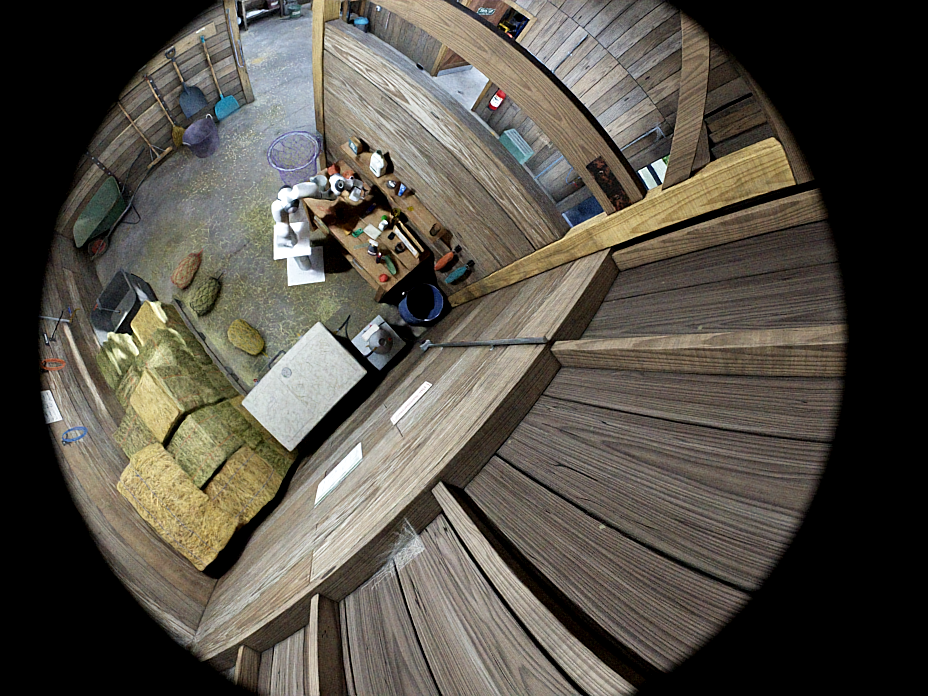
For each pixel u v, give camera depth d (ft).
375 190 7.253
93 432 2.739
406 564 1.964
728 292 1.530
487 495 2.145
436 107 3.560
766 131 1.500
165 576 2.198
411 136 4.510
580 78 7.093
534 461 2.099
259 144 8.305
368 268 7.244
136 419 3.767
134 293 5.038
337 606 1.801
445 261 7.508
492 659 0.809
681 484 1.005
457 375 4.076
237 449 5.720
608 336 2.628
